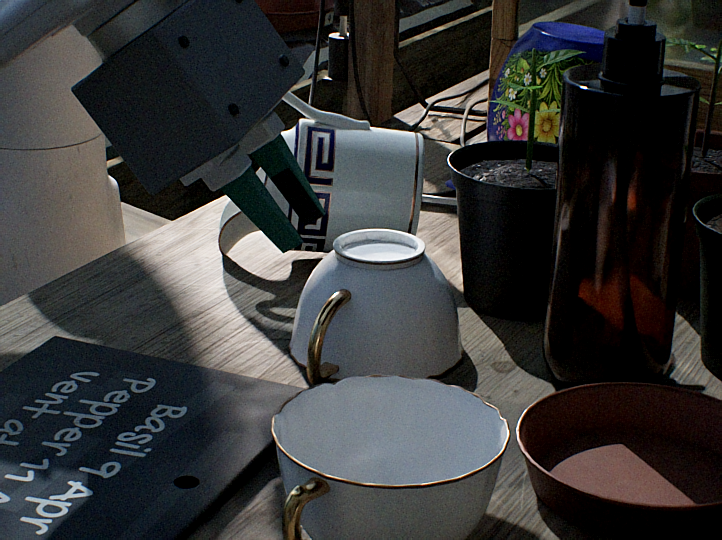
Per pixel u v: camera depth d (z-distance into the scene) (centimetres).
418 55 393.7
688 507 60.0
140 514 61.6
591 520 62.0
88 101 71.2
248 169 73.4
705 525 61.2
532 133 82.7
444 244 94.9
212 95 69.5
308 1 369.0
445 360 76.8
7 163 114.0
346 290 75.1
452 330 77.1
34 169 114.1
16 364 75.0
